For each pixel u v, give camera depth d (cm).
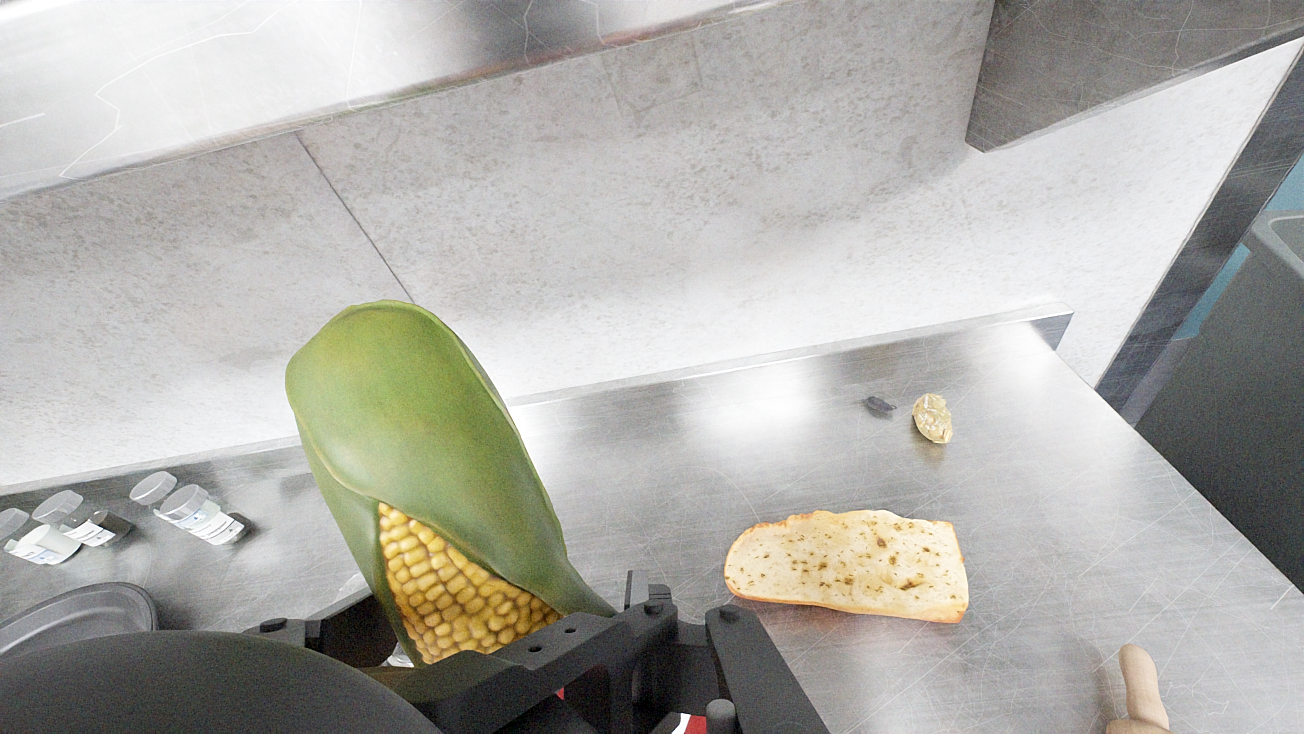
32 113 10.6
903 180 41.1
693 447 53.6
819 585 37.0
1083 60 26.5
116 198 39.5
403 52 10.1
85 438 59.9
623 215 42.3
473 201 40.9
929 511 42.8
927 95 36.6
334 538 54.4
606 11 9.8
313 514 57.8
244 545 56.4
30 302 46.0
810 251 45.6
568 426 59.0
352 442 12.5
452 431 13.5
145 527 62.1
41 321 47.6
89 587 53.3
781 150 39.0
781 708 6.9
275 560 53.7
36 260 43.1
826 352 52.4
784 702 7.1
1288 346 59.7
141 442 60.9
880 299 49.8
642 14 9.8
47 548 58.9
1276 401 60.8
